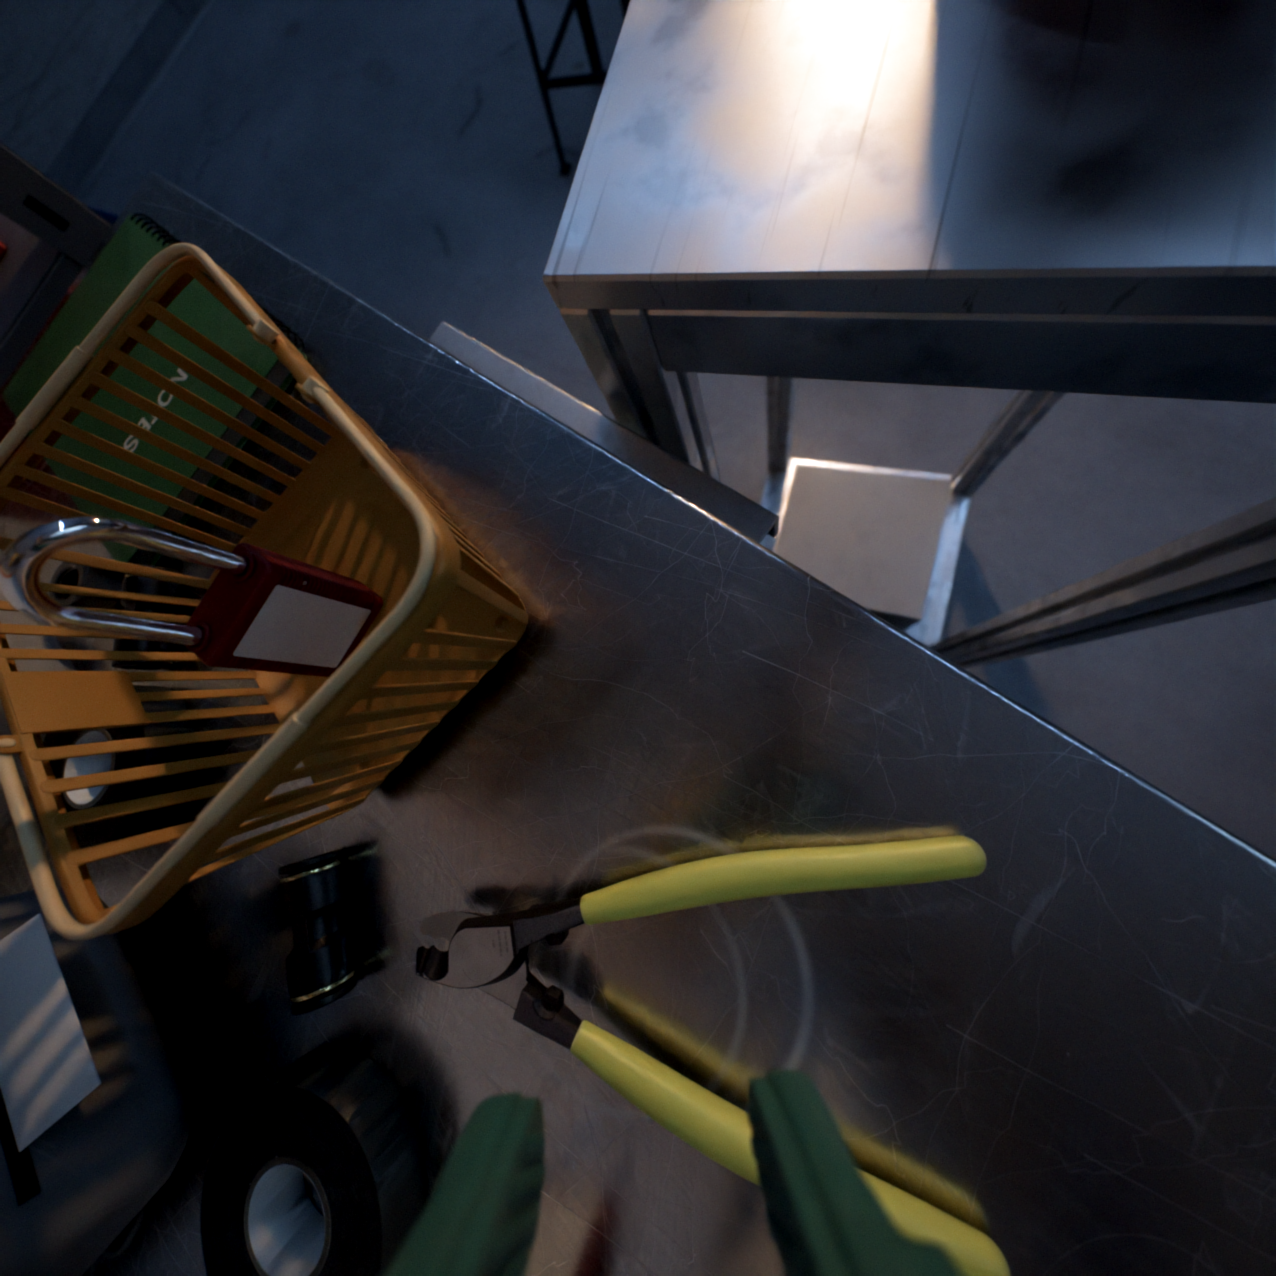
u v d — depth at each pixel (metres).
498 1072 0.159
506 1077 0.158
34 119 2.167
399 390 0.226
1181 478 0.920
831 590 0.156
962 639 0.646
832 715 0.149
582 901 0.148
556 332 1.404
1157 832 0.123
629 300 0.185
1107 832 0.126
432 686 0.146
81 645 0.260
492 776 0.178
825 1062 0.135
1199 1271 0.108
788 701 0.154
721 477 1.183
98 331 0.152
